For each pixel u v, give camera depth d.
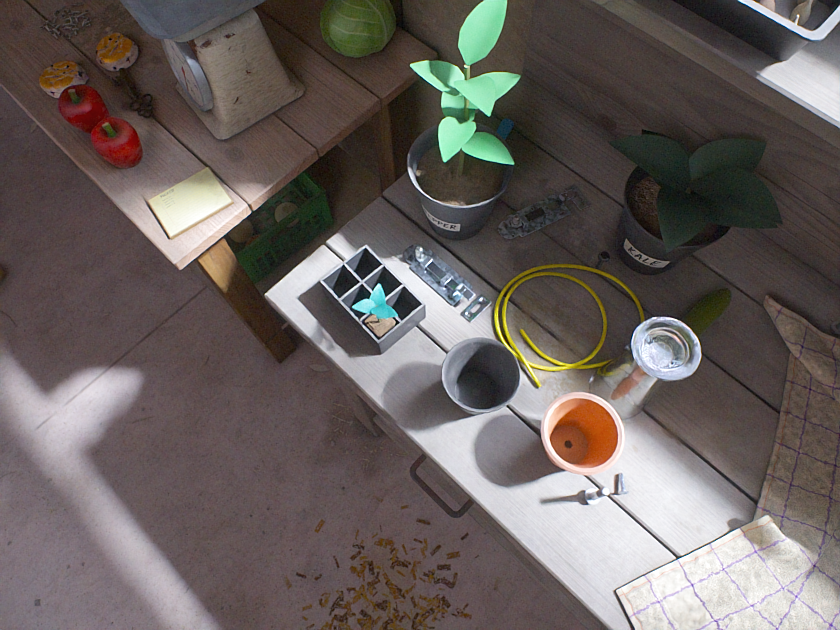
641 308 0.850
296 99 1.158
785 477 0.751
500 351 0.750
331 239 0.912
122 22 1.255
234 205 1.059
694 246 0.743
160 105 1.159
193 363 1.761
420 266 0.886
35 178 2.049
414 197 0.941
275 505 1.592
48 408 1.711
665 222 0.707
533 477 0.762
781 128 0.755
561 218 0.921
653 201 0.804
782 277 0.873
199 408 1.705
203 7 0.919
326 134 1.121
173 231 1.030
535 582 1.505
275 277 1.661
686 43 0.588
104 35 1.243
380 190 1.774
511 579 1.509
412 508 1.584
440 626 1.468
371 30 1.094
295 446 1.656
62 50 1.226
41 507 1.598
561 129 0.992
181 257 1.020
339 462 1.636
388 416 0.801
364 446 1.653
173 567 1.532
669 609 0.692
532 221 0.915
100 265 1.903
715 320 0.847
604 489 0.686
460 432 0.788
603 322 0.844
